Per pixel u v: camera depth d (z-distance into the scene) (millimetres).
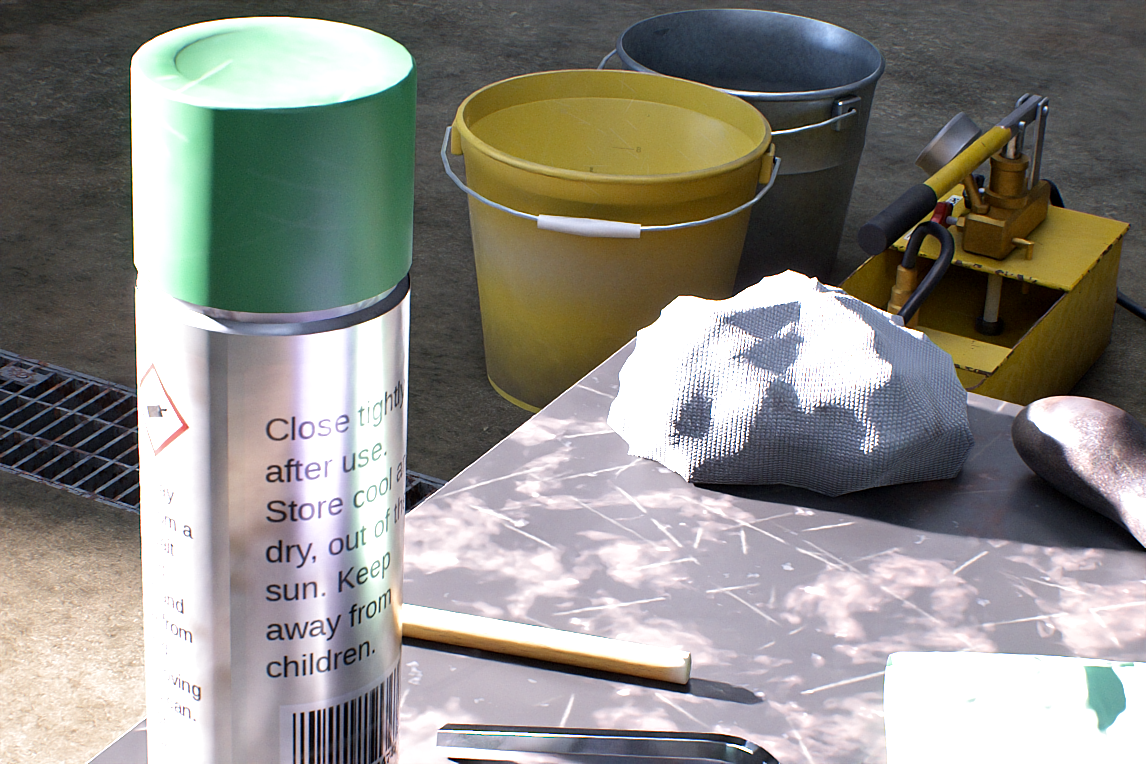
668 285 2455
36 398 2521
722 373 861
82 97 3259
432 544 824
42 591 2202
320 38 621
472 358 2644
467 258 2866
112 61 3382
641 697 752
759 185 2700
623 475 871
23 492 2353
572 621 787
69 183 3006
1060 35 3670
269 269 593
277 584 629
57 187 2994
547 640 762
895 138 3264
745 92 2643
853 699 756
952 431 866
